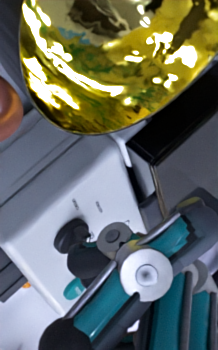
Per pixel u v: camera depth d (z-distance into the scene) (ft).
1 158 1.174
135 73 1.121
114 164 1.162
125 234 0.538
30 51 1.042
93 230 1.255
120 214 1.291
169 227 0.458
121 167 1.186
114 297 0.447
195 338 0.502
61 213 1.141
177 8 1.133
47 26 1.082
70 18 1.110
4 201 1.128
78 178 1.124
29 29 1.052
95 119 1.033
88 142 1.152
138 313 0.450
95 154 1.137
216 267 1.962
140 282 0.442
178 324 0.473
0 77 0.780
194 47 1.116
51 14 1.088
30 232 1.110
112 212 1.264
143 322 0.471
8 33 0.791
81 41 1.117
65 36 1.102
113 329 0.444
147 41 1.139
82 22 1.121
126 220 1.324
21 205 1.116
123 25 1.141
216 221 0.452
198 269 0.536
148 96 1.096
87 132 0.991
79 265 0.549
